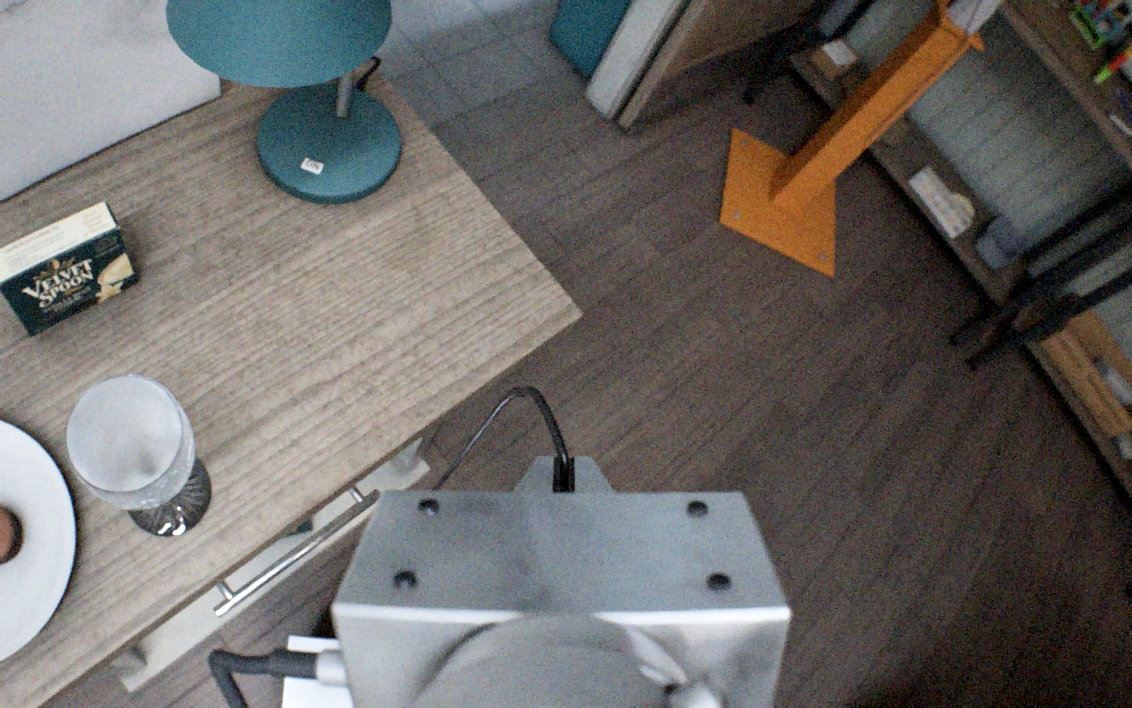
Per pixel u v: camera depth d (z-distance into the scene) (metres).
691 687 0.139
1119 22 1.649
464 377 0.658
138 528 0.508
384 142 0.710
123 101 0.581
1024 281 2.512
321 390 0.607
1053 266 2.393
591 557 0.185
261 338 0.605
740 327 1.982
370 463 0.597
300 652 0.184
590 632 0.156
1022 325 2.244
